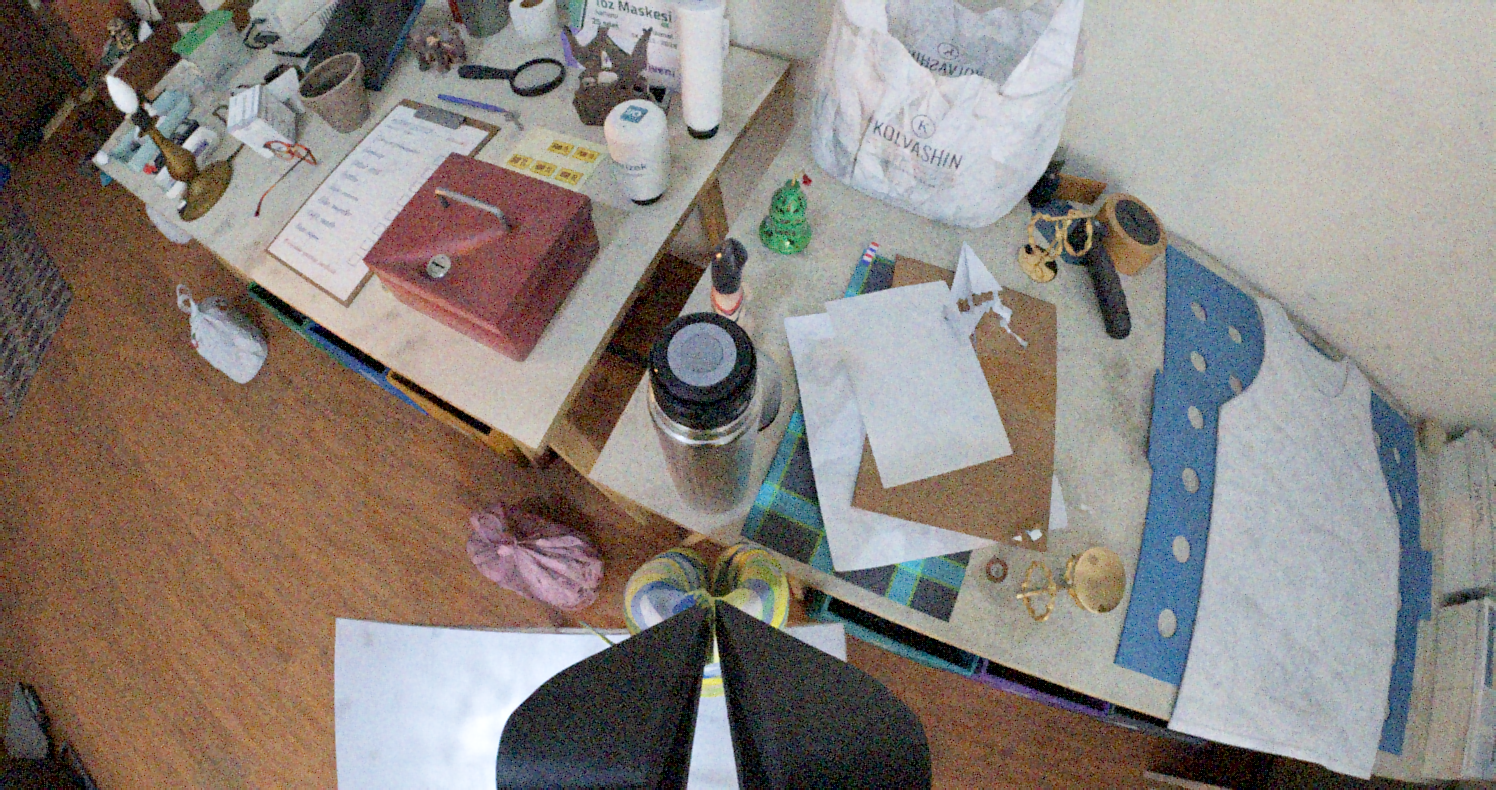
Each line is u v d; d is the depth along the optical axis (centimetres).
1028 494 53.0
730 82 74.7
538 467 123.1
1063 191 67.6
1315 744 38.9
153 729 89.7
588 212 56.0
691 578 31.1
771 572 23.1
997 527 51.5
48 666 86.5
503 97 72.8
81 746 79.7
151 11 121.3
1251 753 102.5
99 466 117.2
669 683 7.9
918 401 56.1
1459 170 31.3
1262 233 60.6
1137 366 60.0
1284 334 62.8
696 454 33.2
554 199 54.4
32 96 185.8
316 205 64.2
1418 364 54.7
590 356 57.3
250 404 130.3
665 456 39.0
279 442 126.8
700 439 31.7
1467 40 20.7
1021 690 91.4
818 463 53.0
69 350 132.9
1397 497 54.3
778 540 50.8
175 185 65.1
